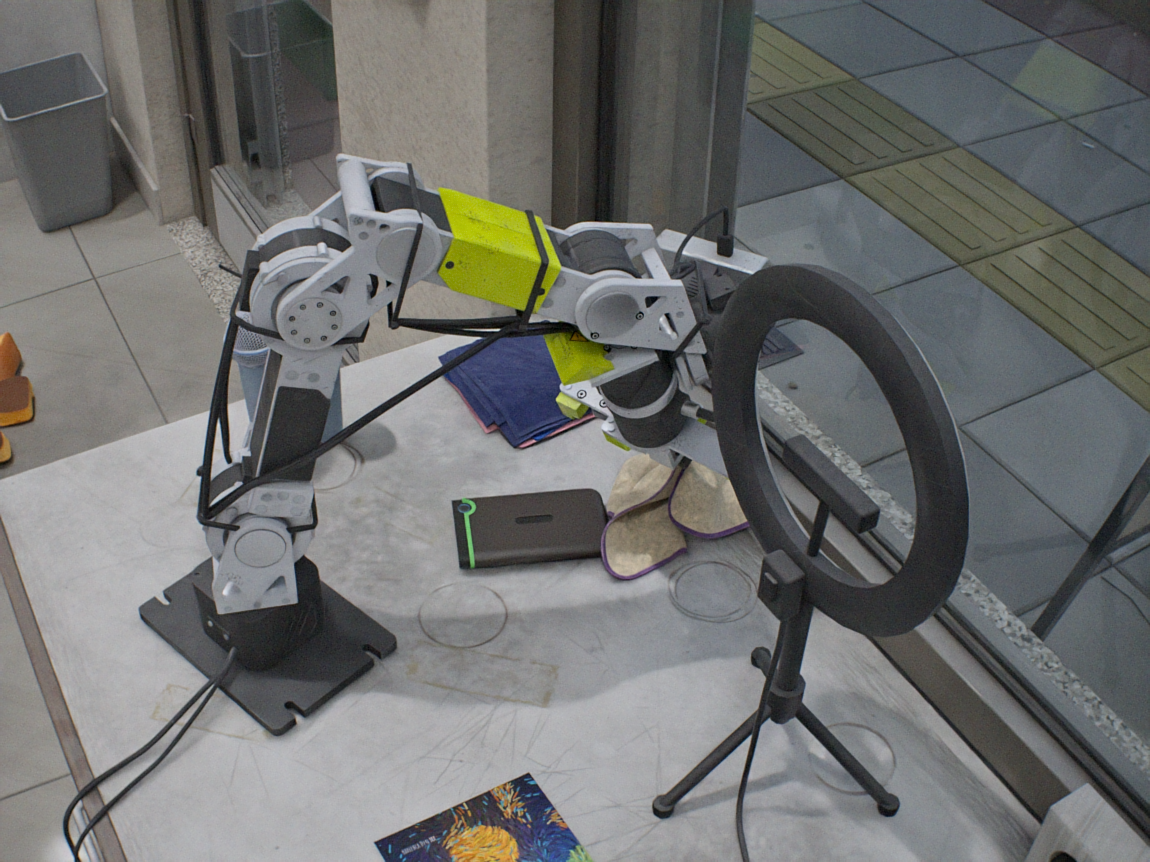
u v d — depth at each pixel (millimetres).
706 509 1160
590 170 1324
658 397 1017
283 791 996
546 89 1304
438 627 1122
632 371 977
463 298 1487
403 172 903
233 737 1033
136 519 1211
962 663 1026
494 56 1254
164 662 1087
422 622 1126
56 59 2930
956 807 988
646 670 1090
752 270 1054
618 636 1117
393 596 1147
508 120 1304
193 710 1051
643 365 975
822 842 967
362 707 1058
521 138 1324
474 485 1251
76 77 2976
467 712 1056
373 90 1535
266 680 1060
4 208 3008
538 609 1138
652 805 987
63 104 2994
